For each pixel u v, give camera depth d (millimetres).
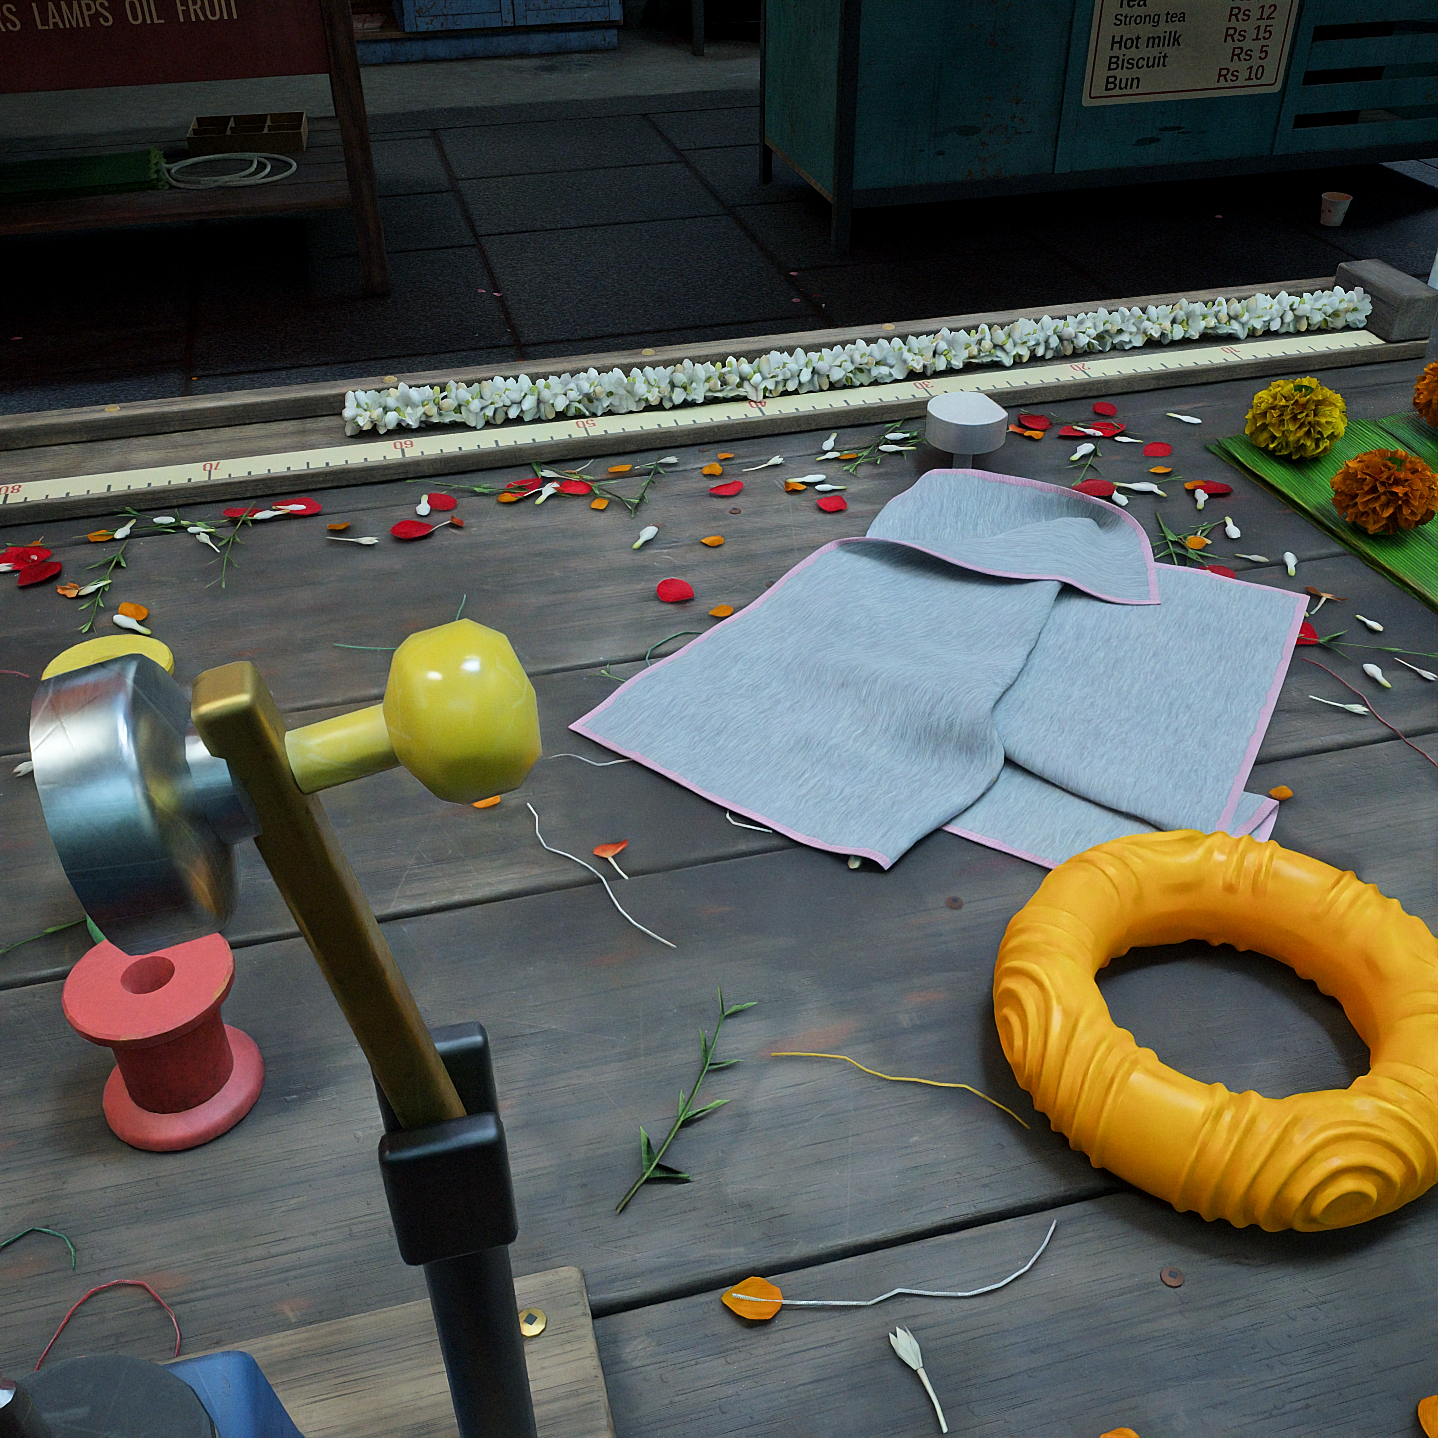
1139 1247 394
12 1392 227
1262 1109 381
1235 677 614
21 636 650
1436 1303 380
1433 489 688
